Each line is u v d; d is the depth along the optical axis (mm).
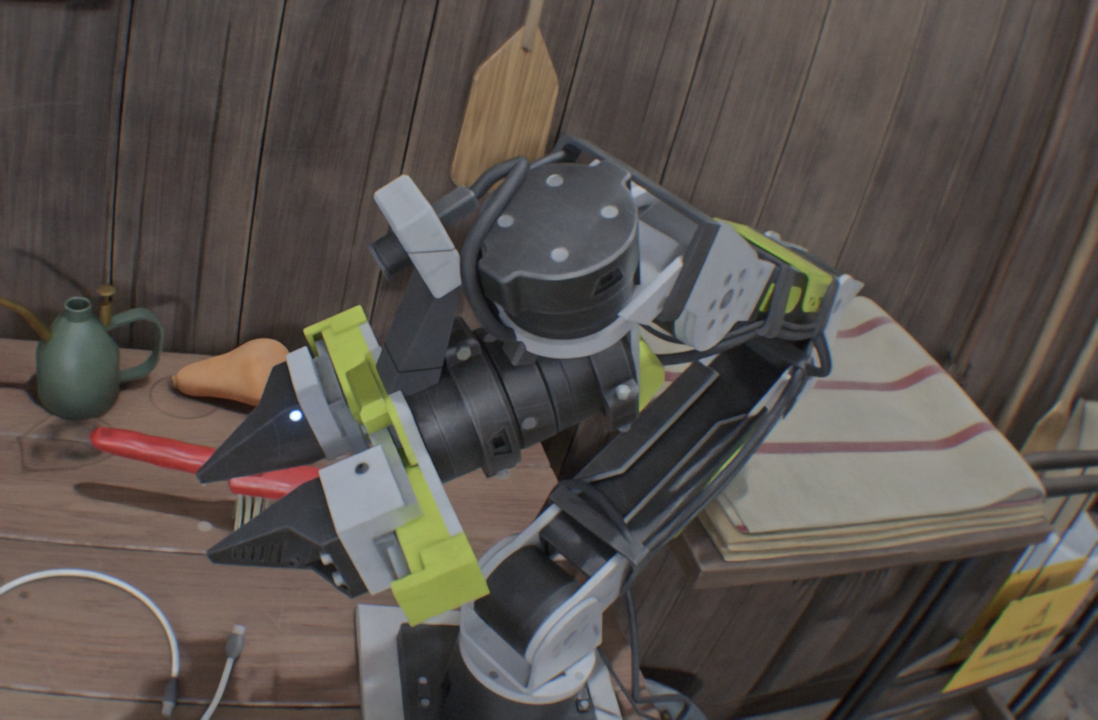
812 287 487
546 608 494
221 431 834
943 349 1186
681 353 427
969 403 857
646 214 404
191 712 560
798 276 463
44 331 767
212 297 917
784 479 706
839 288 536
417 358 359
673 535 510
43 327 766
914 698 1515
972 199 1043
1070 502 1370
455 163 816
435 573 310
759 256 458
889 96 934
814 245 1030
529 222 333
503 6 809
